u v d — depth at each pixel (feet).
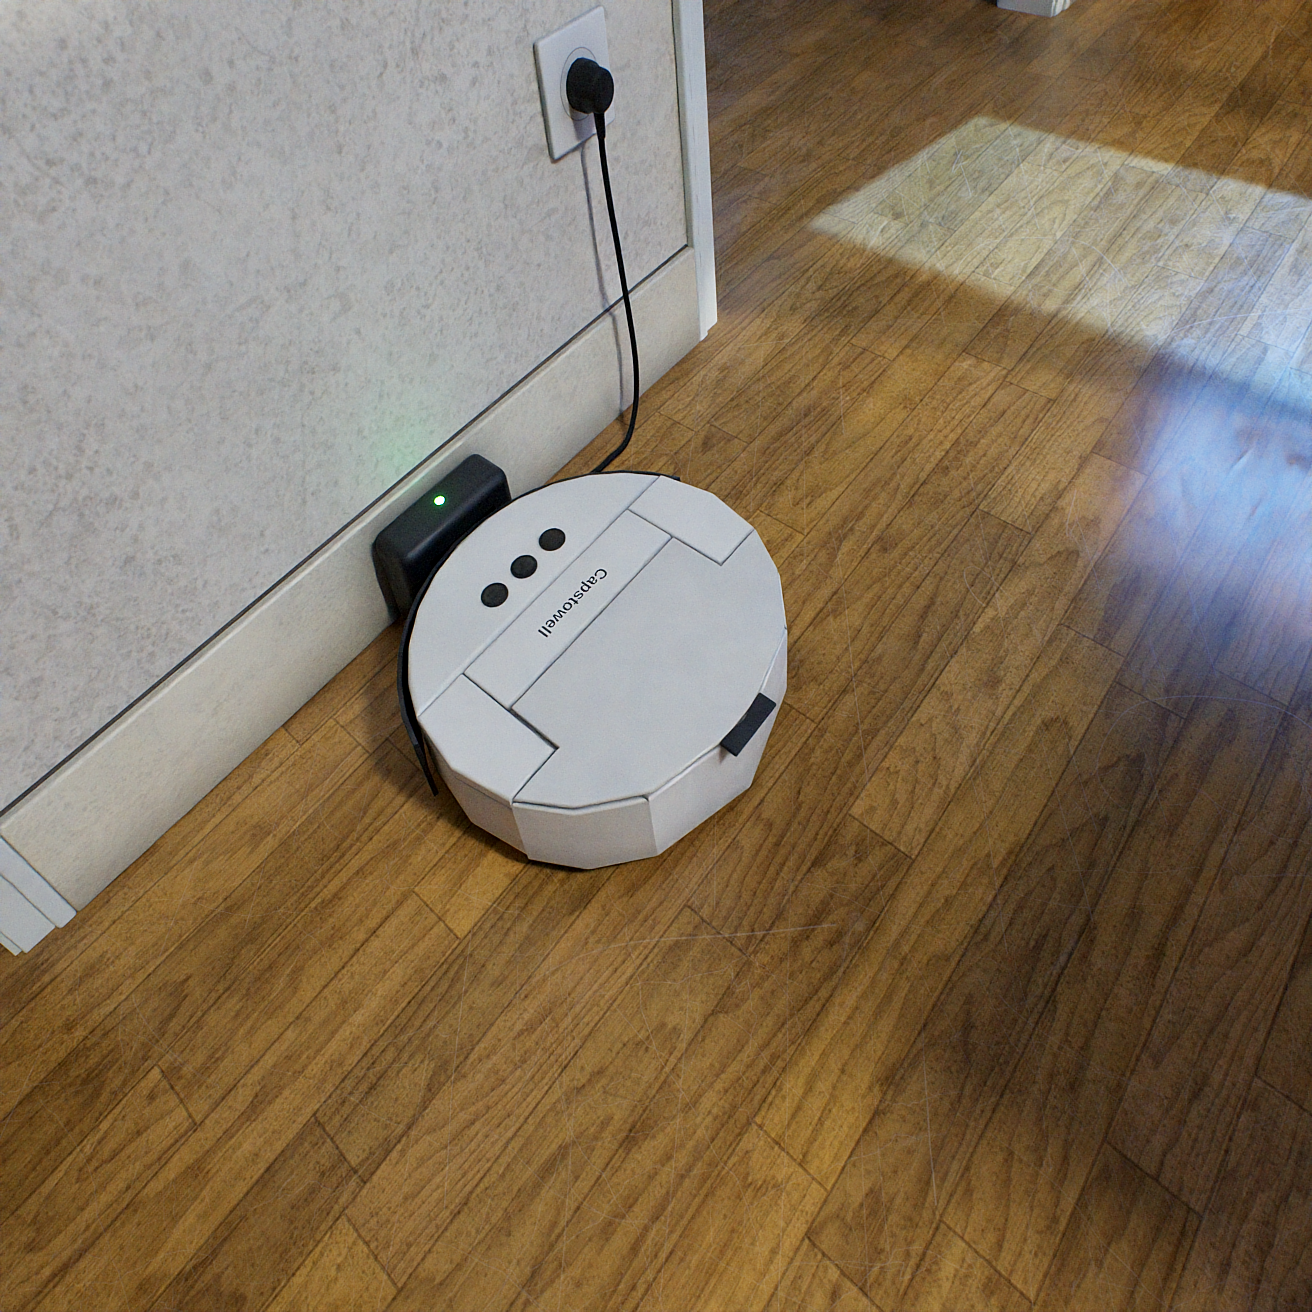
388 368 2.559
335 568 2.628
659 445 3.274
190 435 2.186
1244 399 3.120
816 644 2.678
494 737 2.233
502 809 2.180
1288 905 2.099
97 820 2.331
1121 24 4.993
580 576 2.522
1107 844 2.229
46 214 1.792
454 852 2.392
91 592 2.140
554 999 2.139
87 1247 1.923
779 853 2.301
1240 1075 1.902
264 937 2.302
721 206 4.240
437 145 2.414
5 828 2.150
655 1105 1.981
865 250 3.899
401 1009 2.159
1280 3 4.947
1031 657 2.576
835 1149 1.896
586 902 2.274
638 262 3.211
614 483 2.734
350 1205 1.922
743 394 3.399
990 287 3.651
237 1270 1.871
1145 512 2.858
